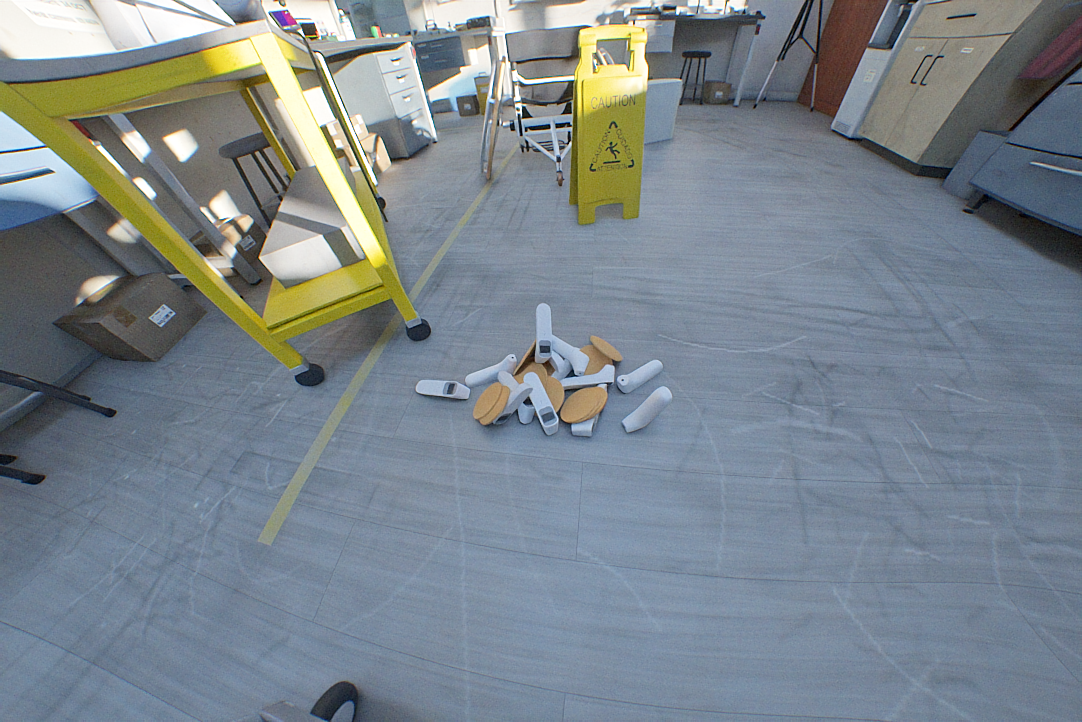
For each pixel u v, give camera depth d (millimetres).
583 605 441
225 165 1387
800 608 403
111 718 349
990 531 417
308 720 266
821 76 2608
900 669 332
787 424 605
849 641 364
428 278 1077
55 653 400
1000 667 317
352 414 713
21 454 686
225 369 856
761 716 328
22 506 580
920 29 1327
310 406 738
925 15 1297
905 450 535
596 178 1128
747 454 573
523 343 825
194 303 1029
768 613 405
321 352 868
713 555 468
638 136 1045
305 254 697
